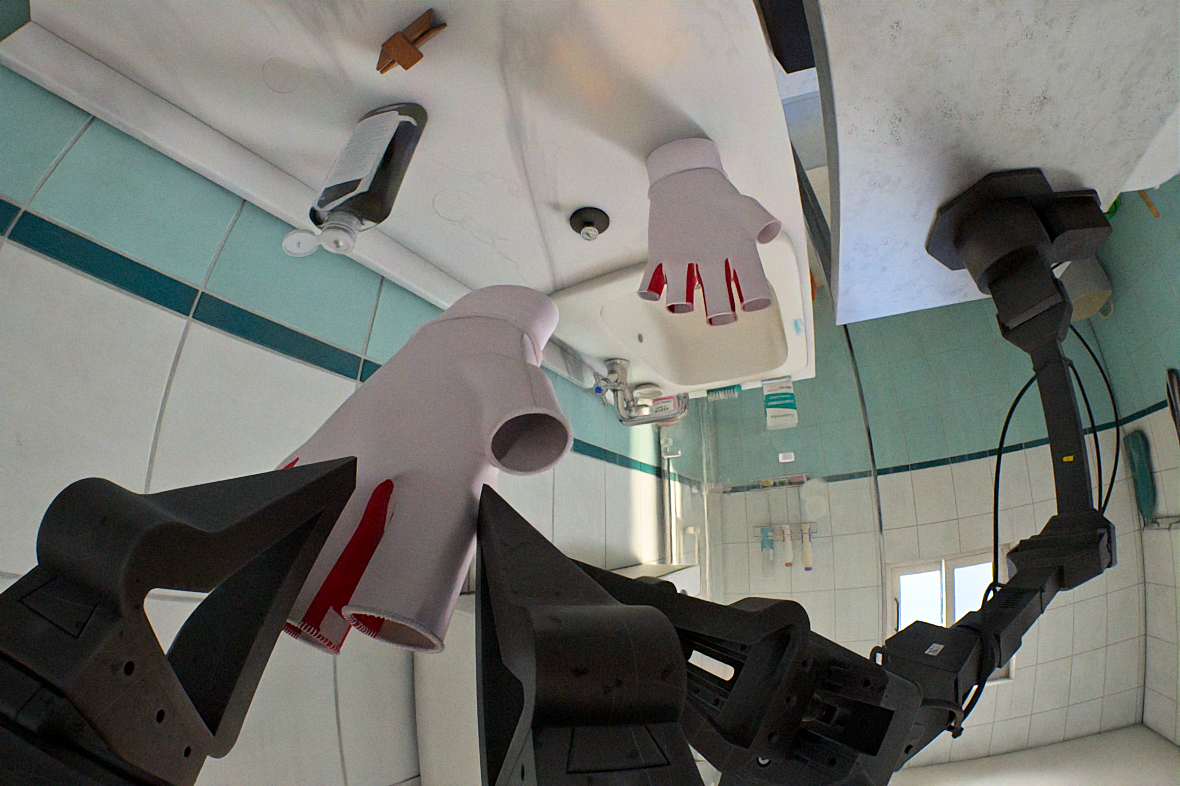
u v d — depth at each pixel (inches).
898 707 2.85
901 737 2.74
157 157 8.29
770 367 33.86
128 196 7.53
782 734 3.30
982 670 5.29
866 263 18.99
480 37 9.23
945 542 51.16
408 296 19.94
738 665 6.07
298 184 13.56
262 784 7.82
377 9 7.64
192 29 5.75
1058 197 10.31
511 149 13.77
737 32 8.90
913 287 20.52
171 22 5.13
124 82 5.81
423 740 14.12
